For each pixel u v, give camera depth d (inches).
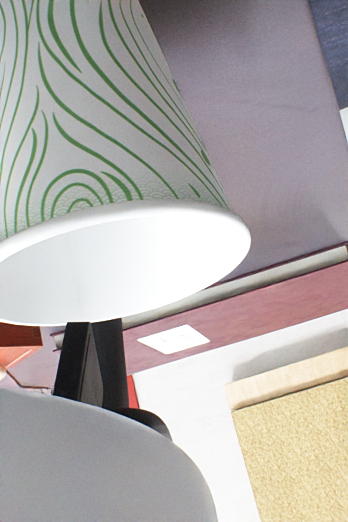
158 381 82.92
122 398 16.19
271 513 69.54
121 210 5.14
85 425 2.94
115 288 8.03
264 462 71.07
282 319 27.63
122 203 5.17
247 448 72.12
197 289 7.67
